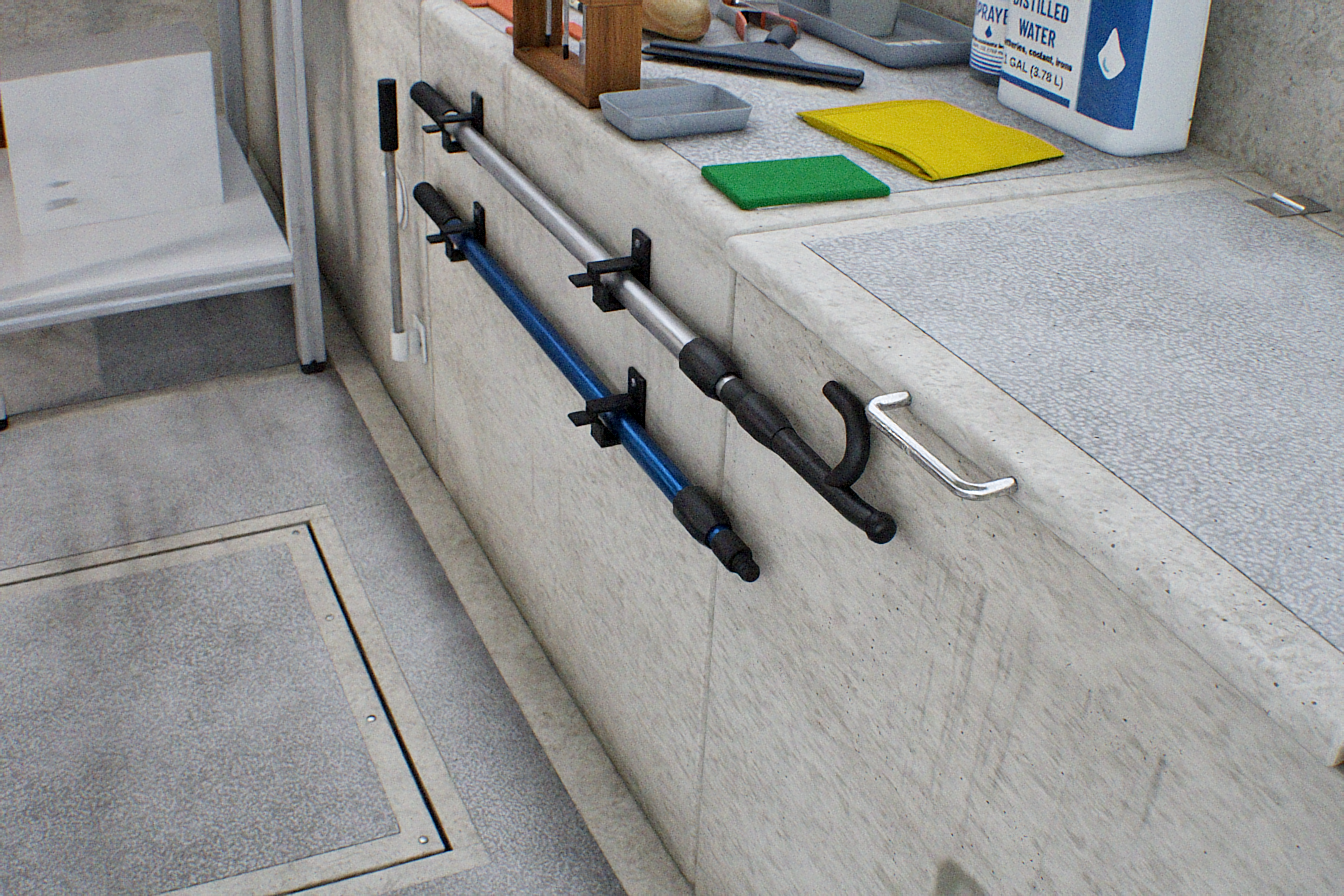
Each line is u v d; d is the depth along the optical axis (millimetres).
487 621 1828
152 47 2376
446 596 1867
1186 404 835
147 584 1847
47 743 1551
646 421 1293
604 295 1211
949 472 767
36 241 2317
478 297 1736
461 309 1821
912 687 936
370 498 2071
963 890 918
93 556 1899
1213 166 1291
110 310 2185
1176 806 699
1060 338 910
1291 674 604
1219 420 819
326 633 1784
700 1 1553
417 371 2127
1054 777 800
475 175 1654
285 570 1898
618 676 1509
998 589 822
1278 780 624
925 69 1527
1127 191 1195
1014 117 1378
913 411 849
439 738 1620
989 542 822
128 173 2382
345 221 2455
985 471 790
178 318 2591
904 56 1512
